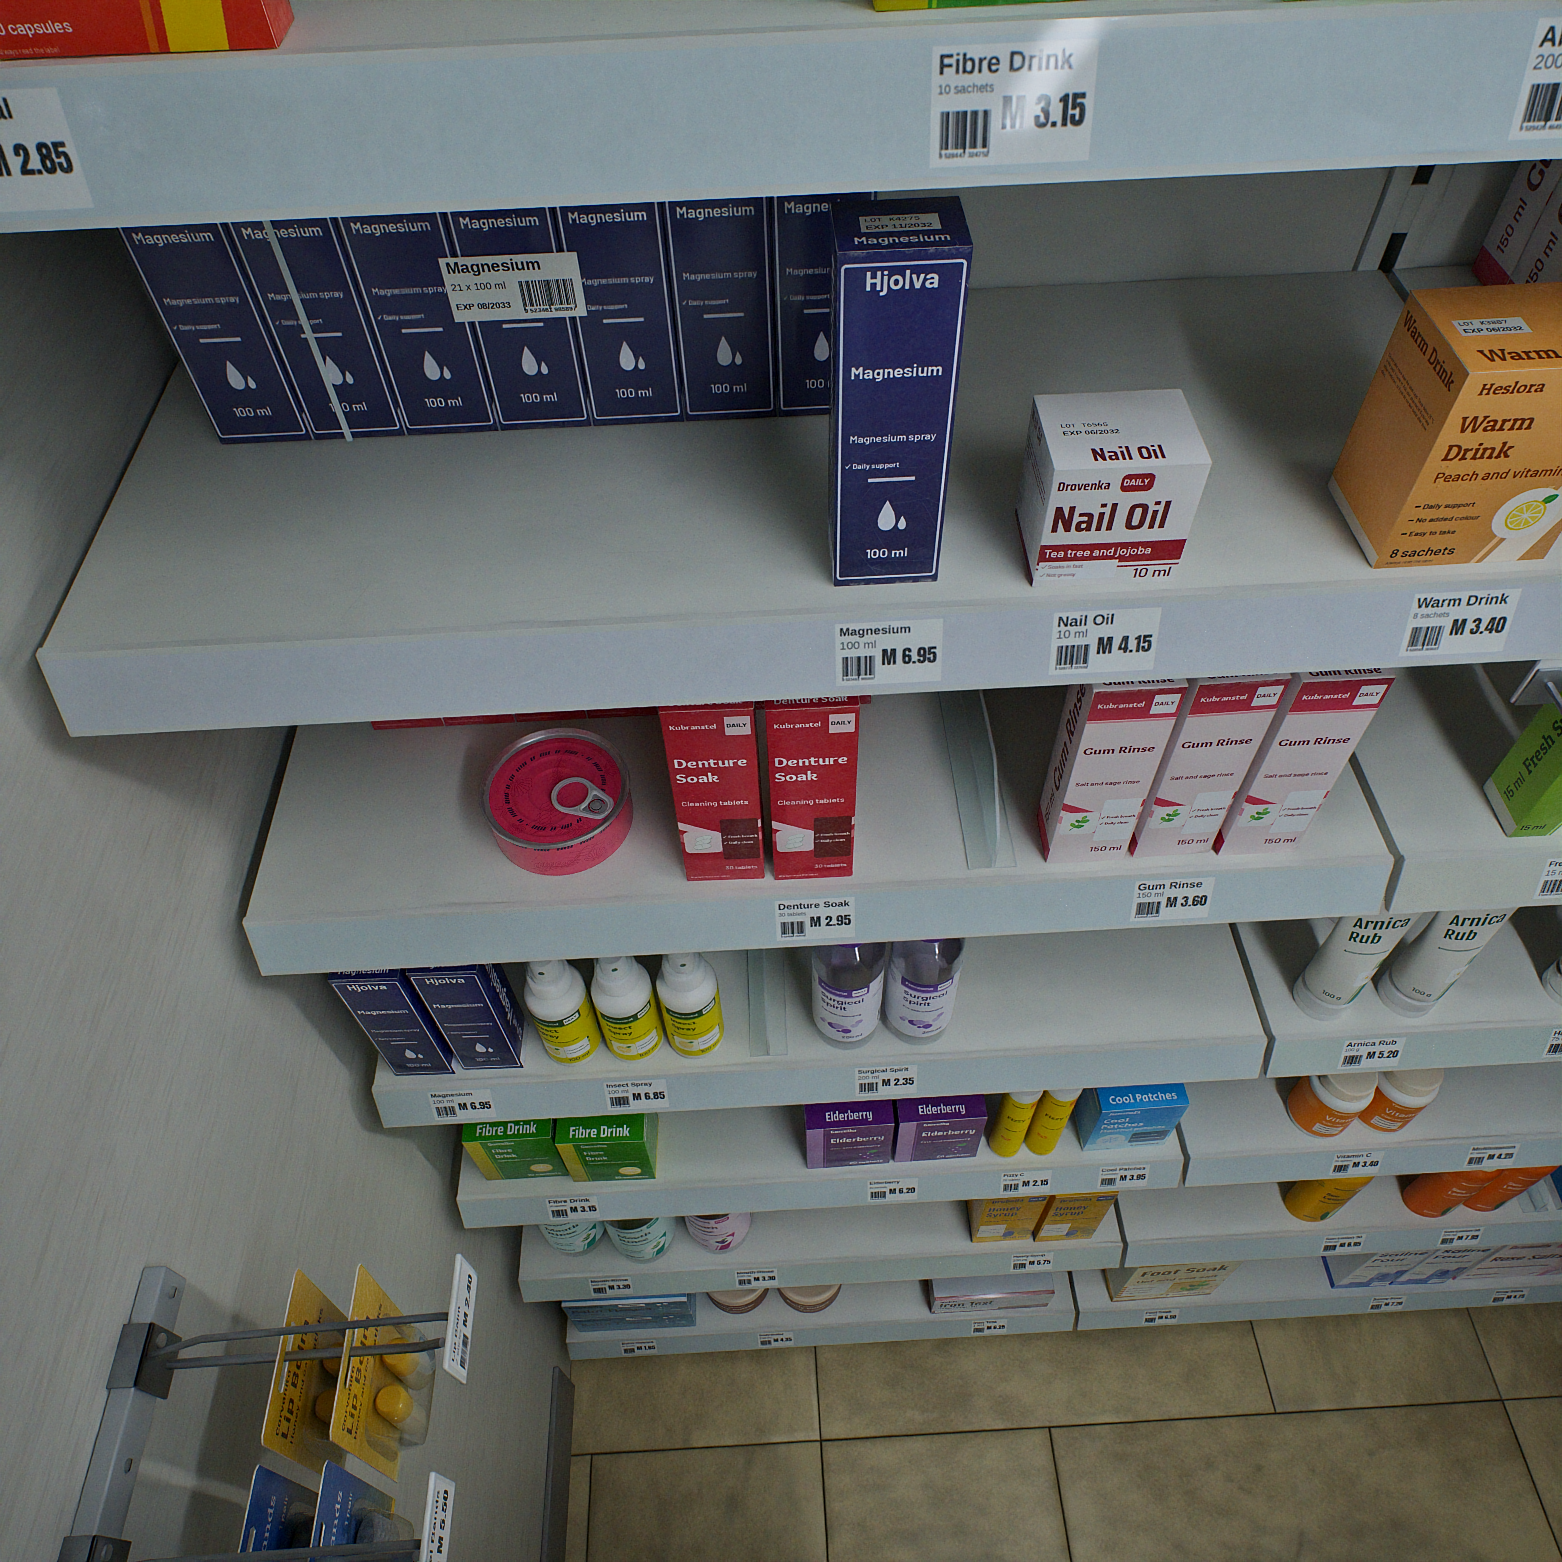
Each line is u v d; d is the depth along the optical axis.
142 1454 0.568
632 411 0.570
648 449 0.565
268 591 0.509
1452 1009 0.871
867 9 0.329
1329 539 0.513
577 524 0.532
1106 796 0.623
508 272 0.510
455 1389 1.081
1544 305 0.451
